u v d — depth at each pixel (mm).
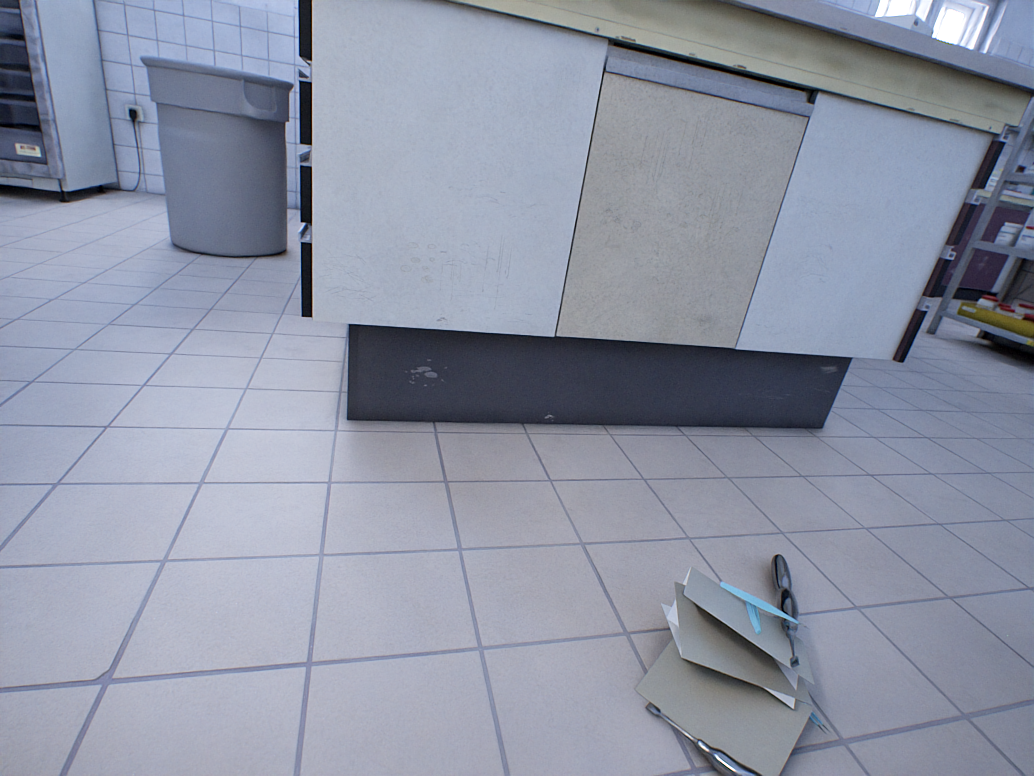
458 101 897
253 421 1105
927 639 817
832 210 1153
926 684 737
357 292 995
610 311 1134
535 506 987
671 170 1033
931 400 1912
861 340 1332
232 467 954
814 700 688
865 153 1112
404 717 591
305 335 1582
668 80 956
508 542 885
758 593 859
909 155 1138
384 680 628
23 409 1017
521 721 607
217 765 519
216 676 600
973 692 736
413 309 1034
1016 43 4339
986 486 1338
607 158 995
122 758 511
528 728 601
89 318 1458
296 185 3581
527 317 1096
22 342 1269
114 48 3054
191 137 2039
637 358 1271
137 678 585
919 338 2871
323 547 812
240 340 1475
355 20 816
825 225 1165
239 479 926
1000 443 1625
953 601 911
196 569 734
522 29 872
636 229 1068
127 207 2894
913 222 1216
